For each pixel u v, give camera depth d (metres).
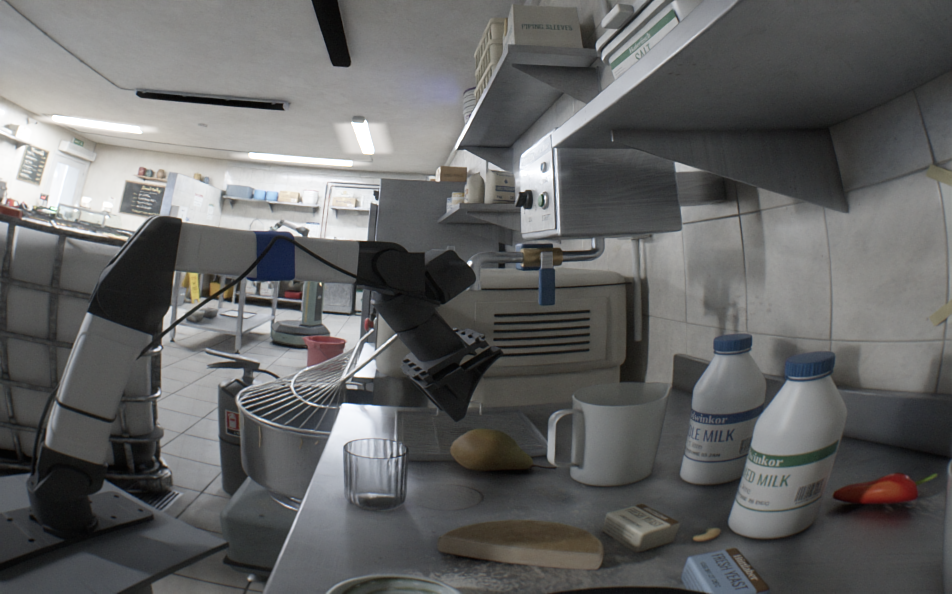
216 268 0.366
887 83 0.372
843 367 0.344
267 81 3.756
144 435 0.837
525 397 0.769
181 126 5.465
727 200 0.735
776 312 0.525
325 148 6.077
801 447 0.165
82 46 3.231
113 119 5.455
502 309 0.880
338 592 0.088
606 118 0.468
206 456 1.095
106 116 5.338
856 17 0.257
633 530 0.162
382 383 0.778
